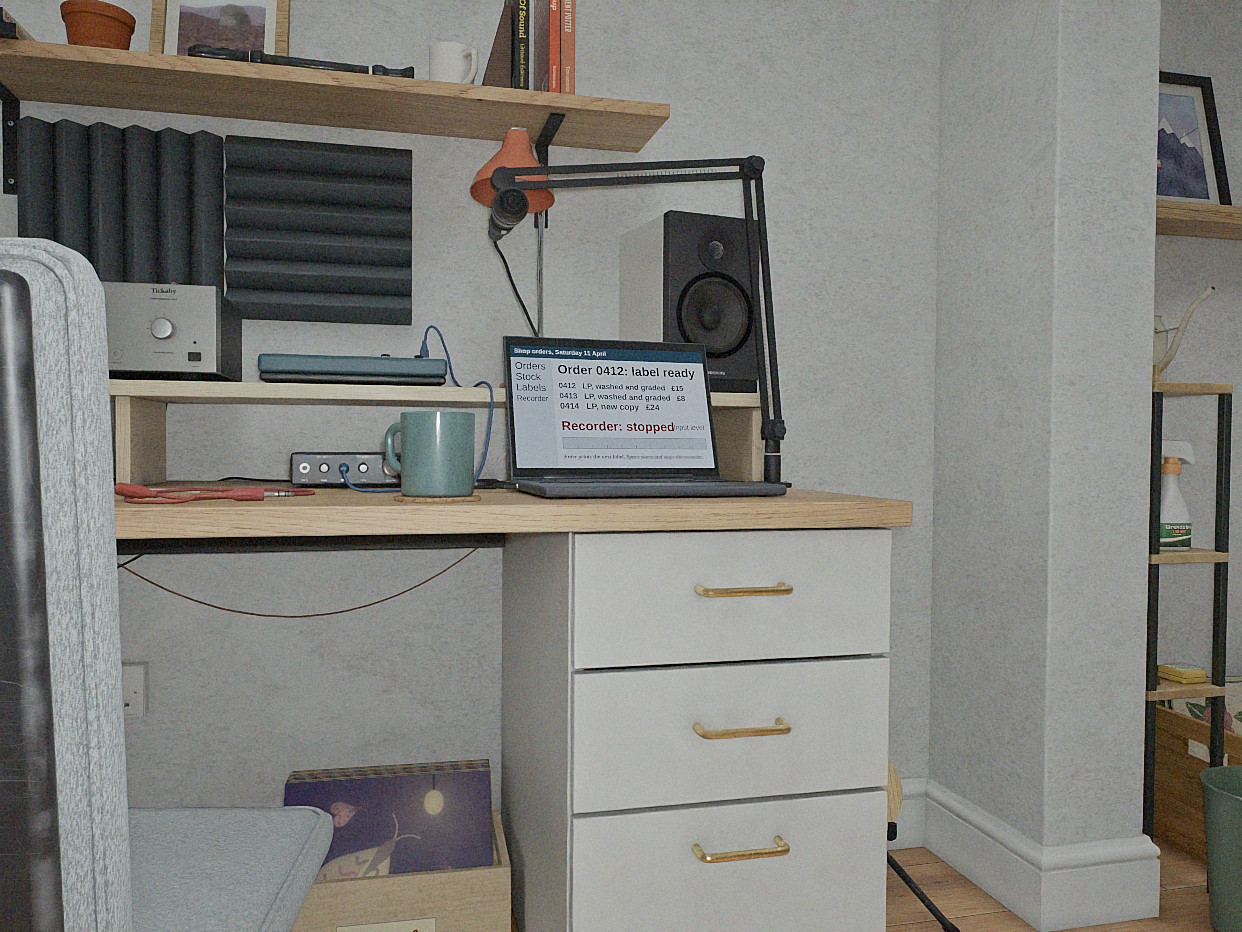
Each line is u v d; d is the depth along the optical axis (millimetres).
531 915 1308
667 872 1068
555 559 1129
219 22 1486
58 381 428
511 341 1350
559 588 1103
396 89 1439
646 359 1403
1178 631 2063
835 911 1120
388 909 1317
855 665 1118
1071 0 1555
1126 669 1618
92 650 444
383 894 1315
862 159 1849
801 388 1831
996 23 1711
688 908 1075
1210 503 2075
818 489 1846
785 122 1808
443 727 1681
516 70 1502
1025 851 1607
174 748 1574
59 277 424
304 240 1567
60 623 438
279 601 1608
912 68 1870
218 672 1587
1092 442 1588
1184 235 2028
